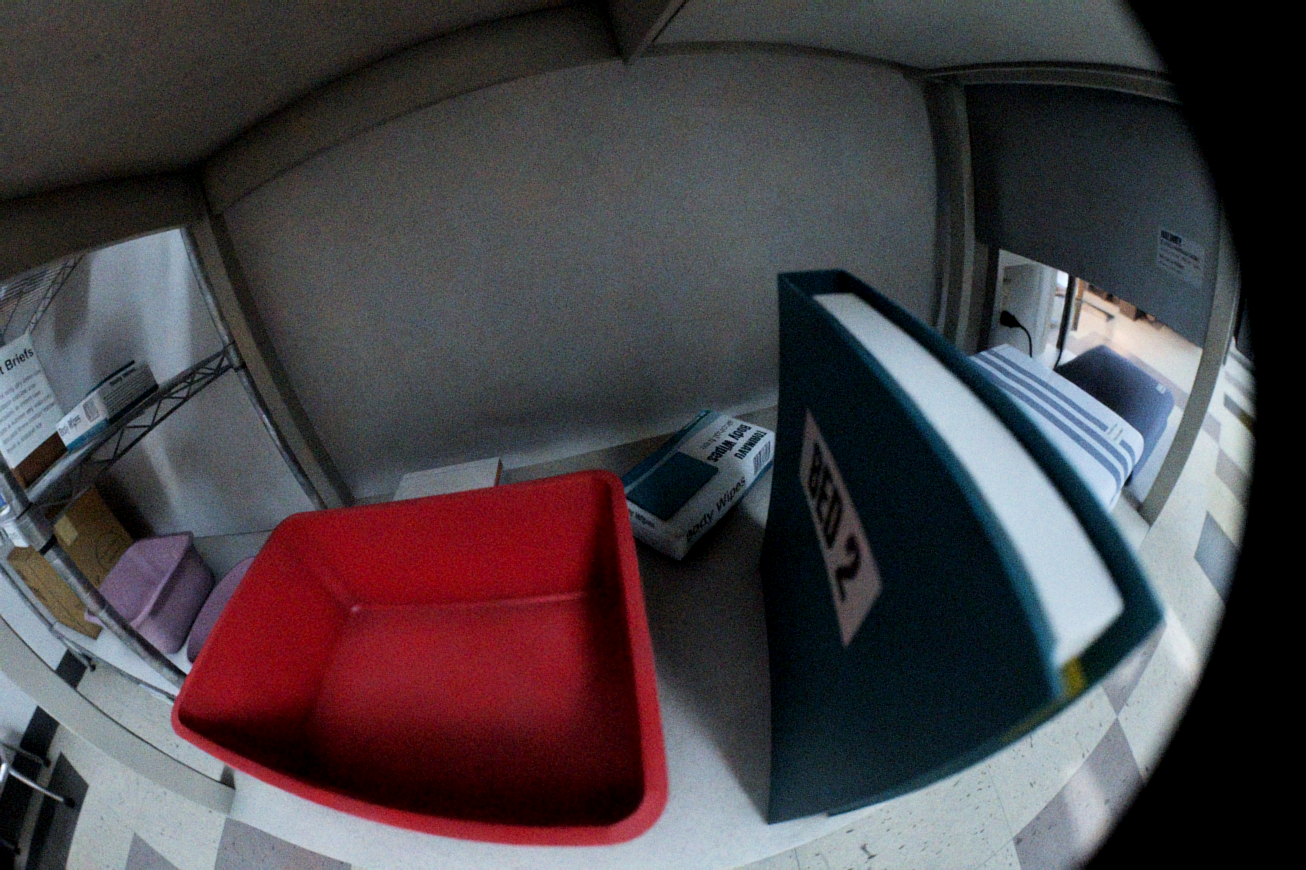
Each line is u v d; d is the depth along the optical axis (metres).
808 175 0.455
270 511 0.740
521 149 0.452
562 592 0.396
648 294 0.548
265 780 0.132
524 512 0.352
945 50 0.170
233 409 0.619
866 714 0.087
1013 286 0.501
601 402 0.629
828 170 0.448
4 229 0.099
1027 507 0.050
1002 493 0.058
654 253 0.520
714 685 0.271
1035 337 0.559
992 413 0.082
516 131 0.440
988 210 0.366
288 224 0.477
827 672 0.137
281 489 0.709
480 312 0.557
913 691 0.063
